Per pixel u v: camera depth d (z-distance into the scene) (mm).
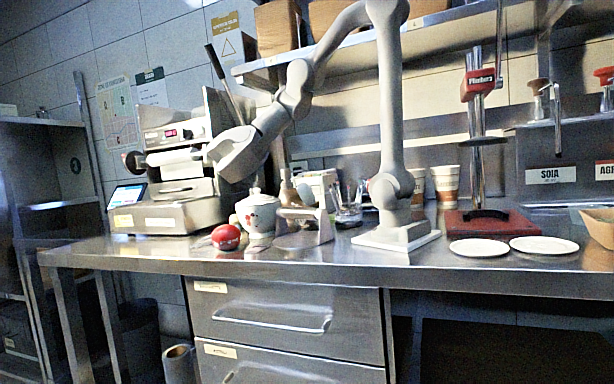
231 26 1333
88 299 1865
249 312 629
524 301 1050
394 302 575
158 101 1555
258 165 725
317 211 660
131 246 842
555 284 406
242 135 677
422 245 575
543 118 826
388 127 586
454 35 850
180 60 1467
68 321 918
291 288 582
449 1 776
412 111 1102
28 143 1814
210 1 1357
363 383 552
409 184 606
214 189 1024
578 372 703
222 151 714
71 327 924
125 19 1564
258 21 992
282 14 957
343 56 934
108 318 1202
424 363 790
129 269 739
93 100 1744
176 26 1448
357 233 722
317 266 540
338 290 544
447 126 1040
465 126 1019
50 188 1904
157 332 1499
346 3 872
